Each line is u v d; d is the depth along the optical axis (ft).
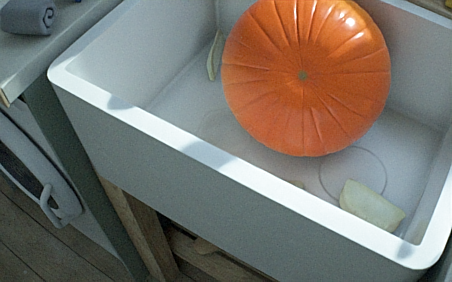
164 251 3.983
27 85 2.169
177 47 2.972
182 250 4.161
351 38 2.049
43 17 2.136
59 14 2.328
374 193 2.408
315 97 2.099
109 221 3.460
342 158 2.661
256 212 1.838
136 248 3.976
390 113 2.844
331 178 2.585
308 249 1.821
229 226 2.128
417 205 2.422
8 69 2.094
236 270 4.018
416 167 2.590
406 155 2.645
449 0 2.230
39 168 3.164
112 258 4.684
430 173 2.540
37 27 2.114
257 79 2.155
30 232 4.894
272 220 1.808
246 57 2.169
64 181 3.316
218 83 3.068
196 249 4.009
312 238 1.725
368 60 2.068
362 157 2.657
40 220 4.985
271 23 2.111
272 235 1.921
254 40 2.144
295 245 1.864
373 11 2.448
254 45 2.142
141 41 2.618
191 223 2.418
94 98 2.021
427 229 1.553
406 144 2.693
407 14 2.321
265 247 2.070
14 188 5.204
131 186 2.553
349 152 2.683
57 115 2.479
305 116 2.135
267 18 2.130
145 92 2.877
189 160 1.837
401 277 1.557
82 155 2.836
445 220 1.565
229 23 3.216
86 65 2.302
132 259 4.085
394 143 2.703
